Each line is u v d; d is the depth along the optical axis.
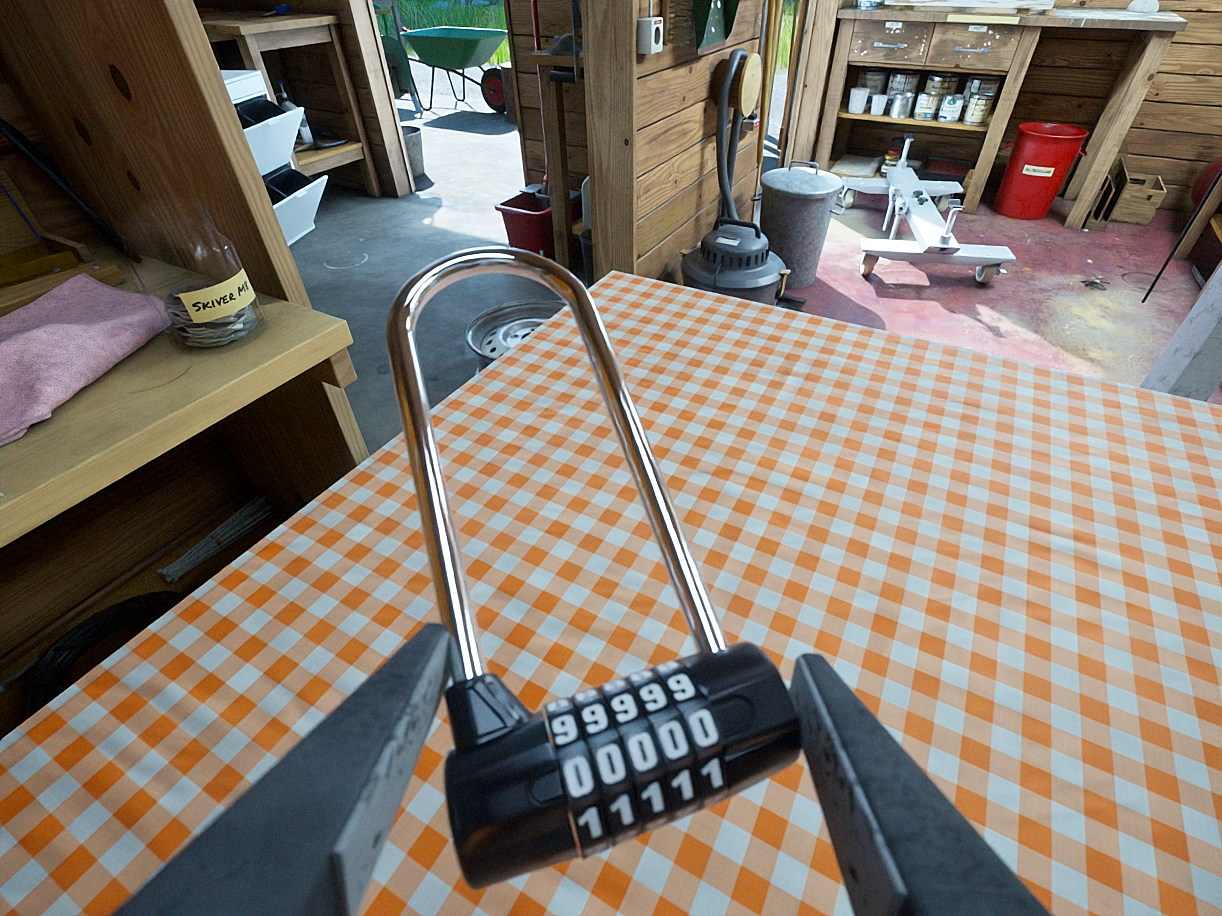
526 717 0.105
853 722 0.097
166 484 0.826
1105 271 2.685
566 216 2.573
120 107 0.512
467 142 4.499
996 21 2.745
